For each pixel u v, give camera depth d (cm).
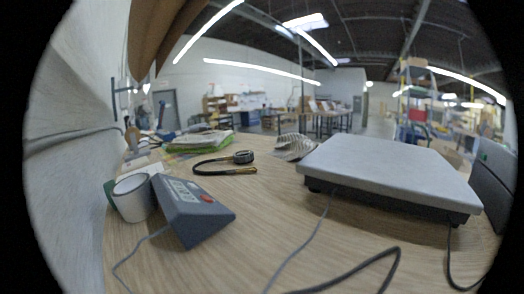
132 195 18.3
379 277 9.9
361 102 1165.0
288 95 1057.4
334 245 16.5
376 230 17.0
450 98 216.4
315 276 12.6
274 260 15.4
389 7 200.9
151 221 20.3
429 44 267.3
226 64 597.9
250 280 12.7
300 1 299.9
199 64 496.0
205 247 17.1
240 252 16.7
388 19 279.3
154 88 383.2
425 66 103.6
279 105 990.2
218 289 11.2
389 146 34.1
